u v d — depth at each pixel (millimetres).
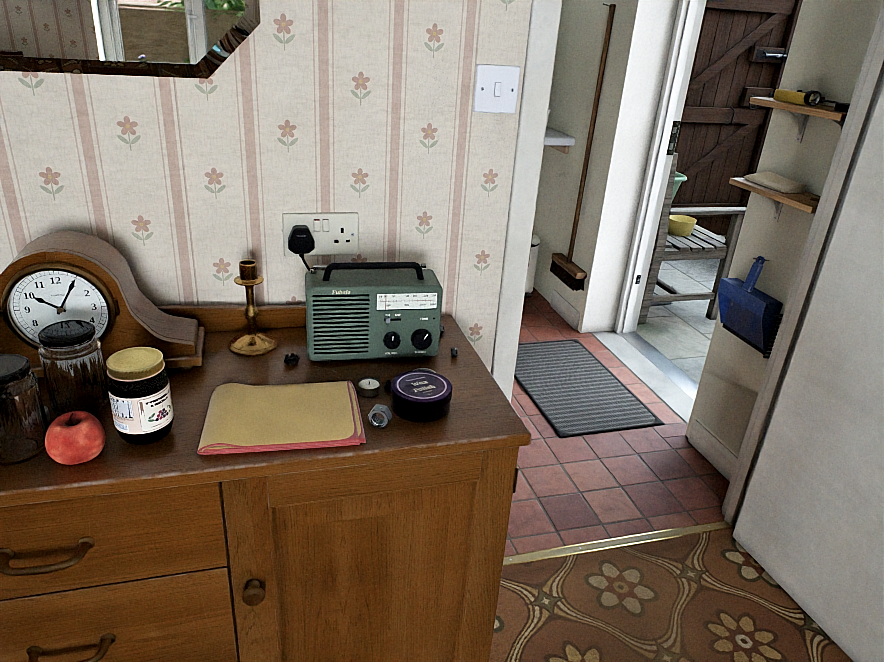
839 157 1632
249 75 1119
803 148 1918
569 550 1942
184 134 1132
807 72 1889
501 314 1446
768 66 4426
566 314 3439
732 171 4713
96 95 1072
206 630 1032
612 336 3314
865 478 1575
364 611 1109
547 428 2526
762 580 1886
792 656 1660
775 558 1867
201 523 941
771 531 1874
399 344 1165
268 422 983
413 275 1184
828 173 1673
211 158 1161
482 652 1239
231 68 1107
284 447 938
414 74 1190
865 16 1702
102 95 1074
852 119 1590
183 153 1145
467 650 1224
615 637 1678
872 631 1587
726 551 1983
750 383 2185
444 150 1266
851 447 1605
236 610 1030
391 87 1189
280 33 1104
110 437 940
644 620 1732
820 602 1728
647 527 2058
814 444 1709
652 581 1857
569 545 1965
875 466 1547
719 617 1757
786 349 1818
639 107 2879
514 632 1673
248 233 1235
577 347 3163
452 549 1104
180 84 1097
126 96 1084
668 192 3159
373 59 1161
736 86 4427
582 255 3261
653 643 1669
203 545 959
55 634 958
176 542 944
